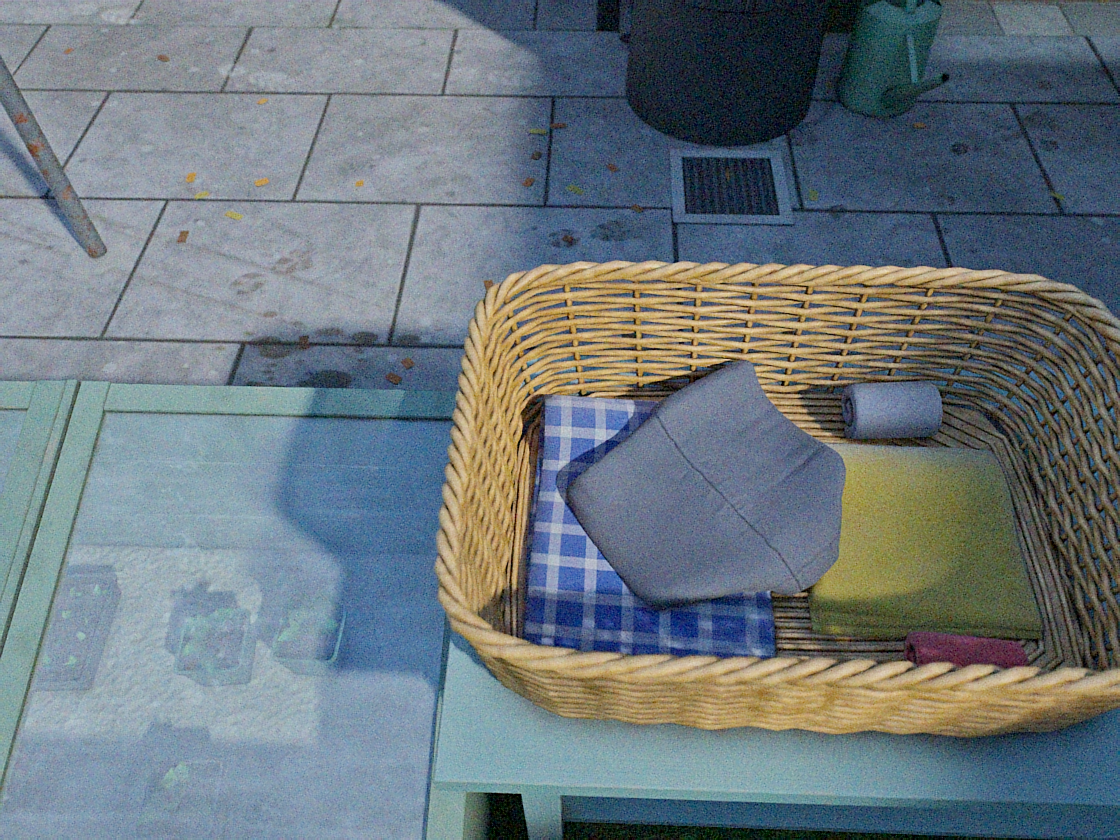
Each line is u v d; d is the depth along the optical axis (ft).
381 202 6.982
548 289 2.772
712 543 2.598
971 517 2.695
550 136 7.496
